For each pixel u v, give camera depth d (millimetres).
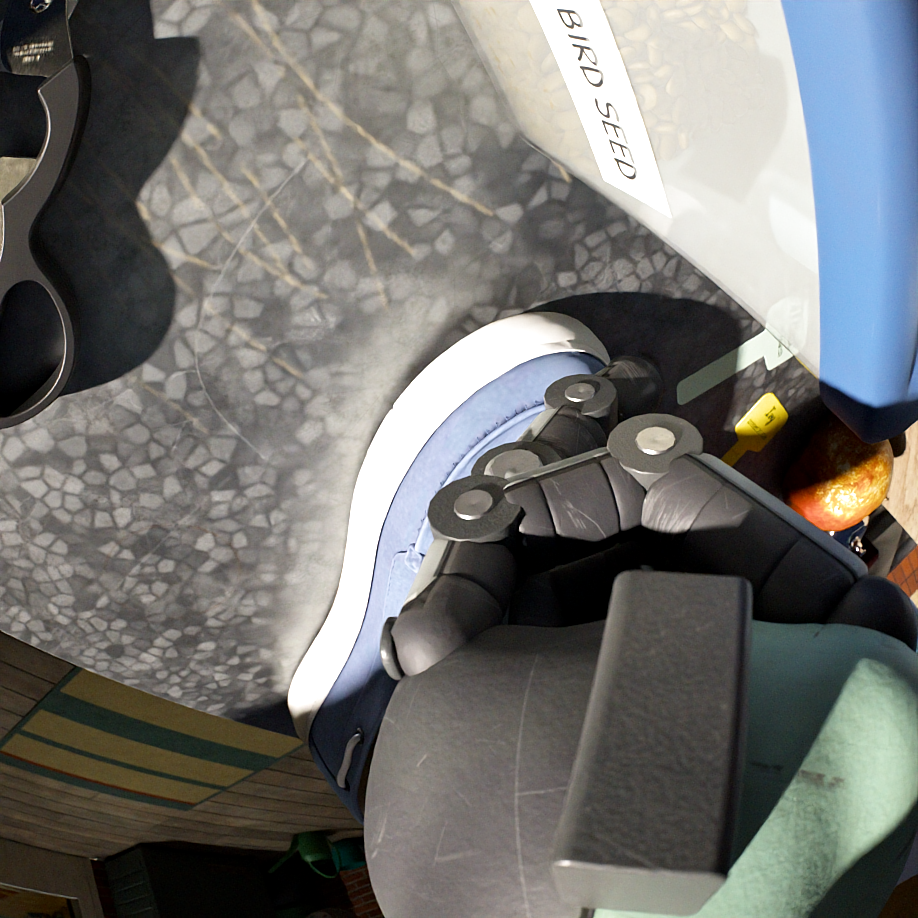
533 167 199
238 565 265
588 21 95
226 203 166
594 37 98
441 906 63
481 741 73
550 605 116
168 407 202
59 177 125
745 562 88
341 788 299
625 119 112
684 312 275
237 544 257
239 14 128
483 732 74
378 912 3356
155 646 277
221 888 2757
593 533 106
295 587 290
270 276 188
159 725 1847
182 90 137
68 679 1515
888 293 69
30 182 121
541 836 58
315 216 182
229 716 345
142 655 278
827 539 86
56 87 108
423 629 89
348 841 3476
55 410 180
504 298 232
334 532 277
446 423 221
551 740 66
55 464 193
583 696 68
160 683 298
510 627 92
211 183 160
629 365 173
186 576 256
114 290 166
